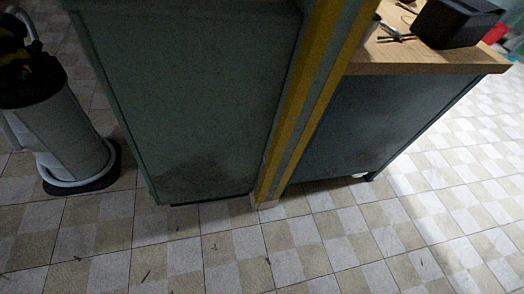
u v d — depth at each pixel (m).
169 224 1.157
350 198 1.432
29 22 0.951
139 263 1.036
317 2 0.484
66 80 0.880
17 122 0.819
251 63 0.609
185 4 0.472
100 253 1.033
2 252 0.975
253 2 0.535
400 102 0.905
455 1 0.805
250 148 0.920
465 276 1.261
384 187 1.529
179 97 0.640
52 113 0.863
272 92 0.709
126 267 1.019
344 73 0.678
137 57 0.524
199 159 0.896
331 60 0.576
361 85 0.771
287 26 0.552
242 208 1.273
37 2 2.105
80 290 0.945
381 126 1.016
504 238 1.453
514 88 2.743
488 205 1.591
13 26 0.798
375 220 1.371
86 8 0.426
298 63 0.592
